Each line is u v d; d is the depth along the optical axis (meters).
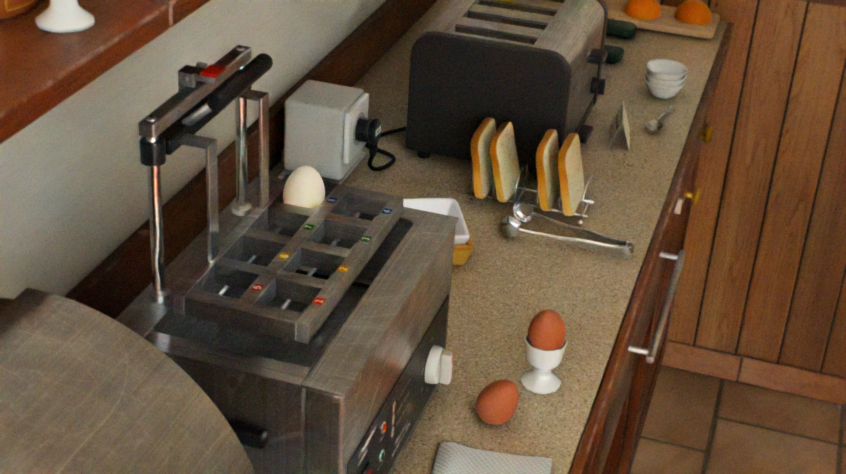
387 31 2.455
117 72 1.543
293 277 1.256
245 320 1.206
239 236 1.319
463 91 2.012
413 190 1.994
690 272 3.082
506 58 1.966
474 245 1.857
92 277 1.558
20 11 1.091
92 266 1.578
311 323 1.193
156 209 1.225
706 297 3.098
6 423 0.809
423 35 1.997
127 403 0.868
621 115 2.159
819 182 2.888
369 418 1.259
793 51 2.775
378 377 1.261
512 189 1.972
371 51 2.386
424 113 2.050
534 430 1.494
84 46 1.042
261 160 1.347
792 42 2.767
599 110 2.295
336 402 1.164
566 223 1.928
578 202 1.950
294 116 1.965
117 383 0.875
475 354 1.620
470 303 1.722
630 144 2.180
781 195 2.927
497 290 1.754
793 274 3.004
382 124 2.196
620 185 2.046
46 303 0.912
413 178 2.029
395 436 1.369
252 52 1.915
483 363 1.604
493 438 1.477
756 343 3.112
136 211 1.660
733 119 2.883
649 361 1.930
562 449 1.466
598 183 2.048
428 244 1.395
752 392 3.143
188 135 1.231
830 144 2.841
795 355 3.095
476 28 2.035
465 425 1.495
